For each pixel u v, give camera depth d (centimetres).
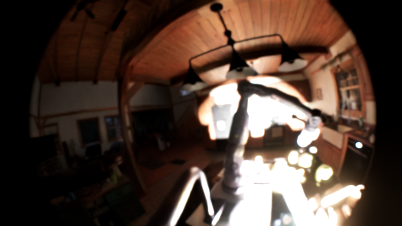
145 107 655.8
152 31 86.1
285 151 237.5
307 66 184.5
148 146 599.9
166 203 8.7
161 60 168.9
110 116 428.4
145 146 607.2
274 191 44.4
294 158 60.5
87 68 242.4
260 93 31.5
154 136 575.7
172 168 285.4
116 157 133.9
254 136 310.6
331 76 91.7
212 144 390.3
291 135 247.1
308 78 203.9
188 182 13.7
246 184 37.6
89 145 278.1
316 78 158.3
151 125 932.1
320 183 25.2
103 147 370.8
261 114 343.3
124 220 70.3
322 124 117.7
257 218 30.0
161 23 77.7
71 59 131.6
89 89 308.3
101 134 371.6
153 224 5.5
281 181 50.1
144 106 639.9
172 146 542.7
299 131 231.0
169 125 939.6
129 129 533.2
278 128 260.0
